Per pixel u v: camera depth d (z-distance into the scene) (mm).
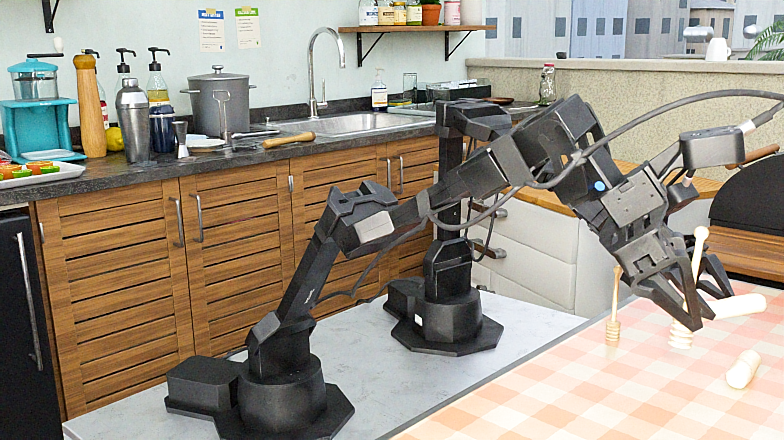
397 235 814
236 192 2109
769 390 884
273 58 2842
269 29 2806
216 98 2426
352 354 1311
